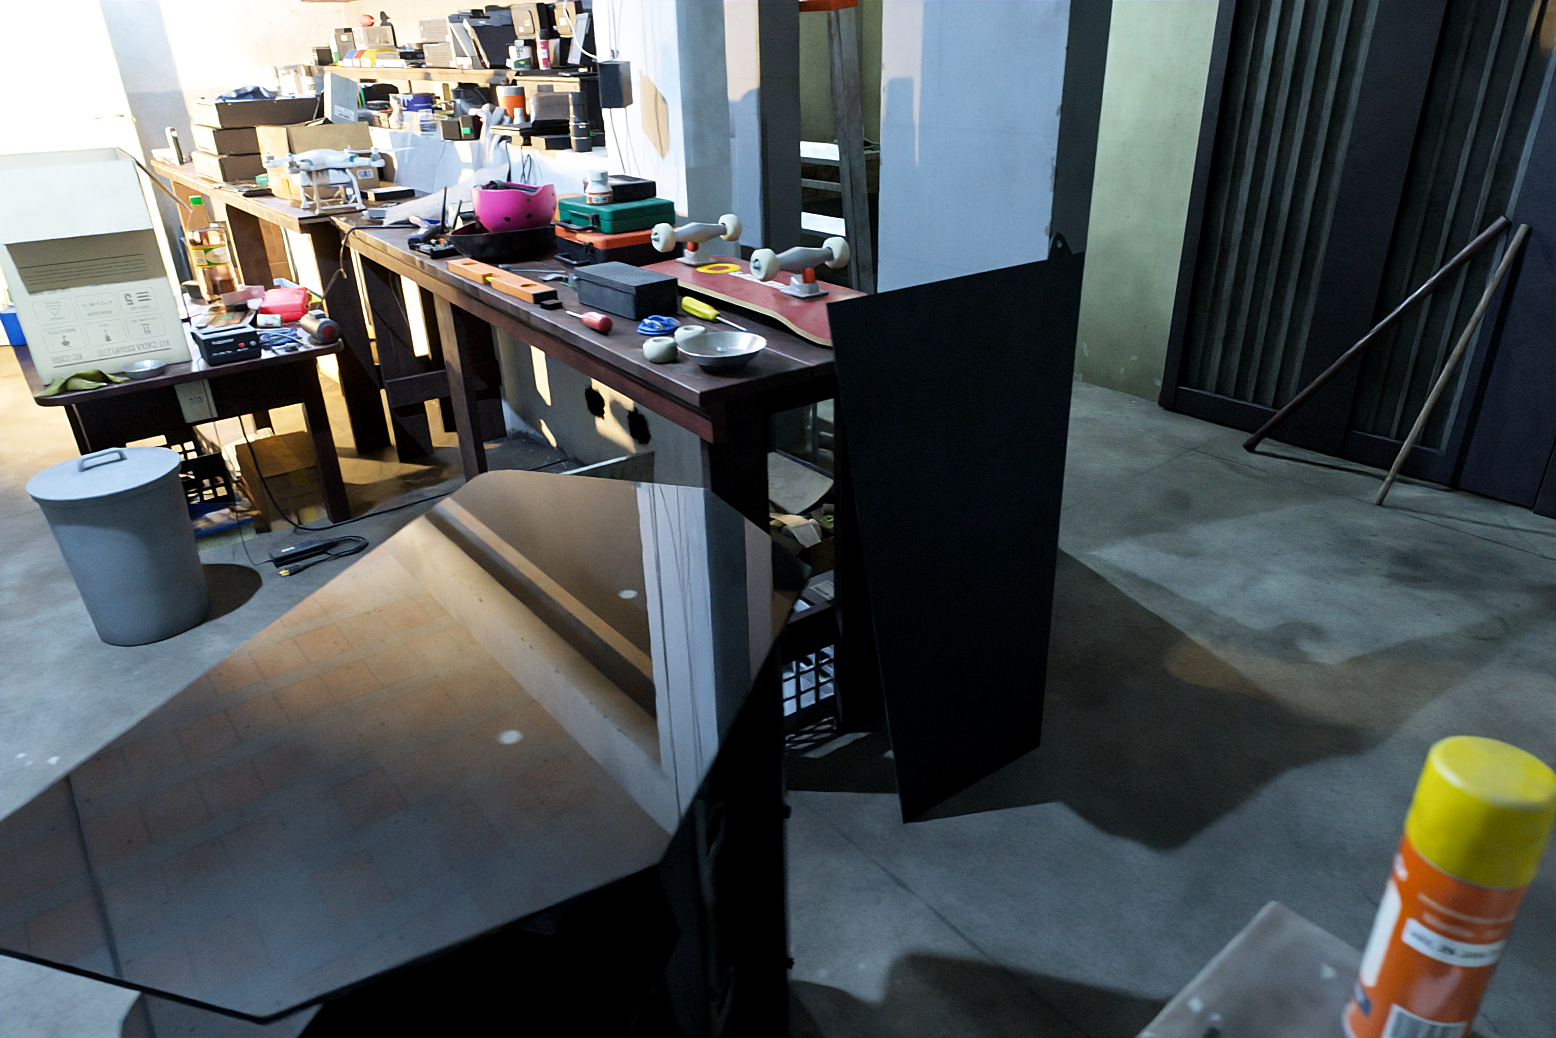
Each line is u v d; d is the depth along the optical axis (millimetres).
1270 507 2938
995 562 1849
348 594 1060
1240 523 2848
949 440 1748
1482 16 2661
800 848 1744
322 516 3011
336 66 5002
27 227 2285
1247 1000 547
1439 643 2276
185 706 885
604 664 930
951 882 1667
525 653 950
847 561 1866
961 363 1743
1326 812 1796
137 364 2535
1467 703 2074
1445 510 2895
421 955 638
